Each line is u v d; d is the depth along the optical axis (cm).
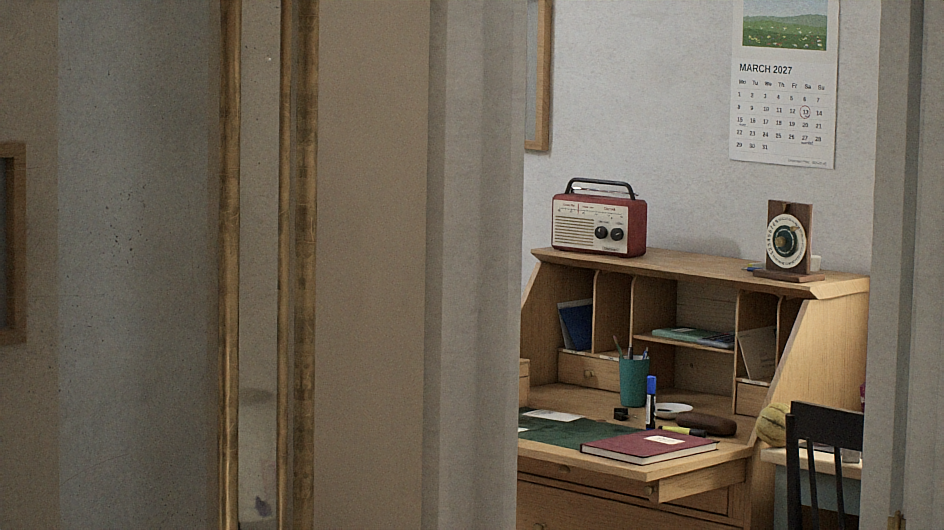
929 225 293.3
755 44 564.0
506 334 216.8
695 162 579.7
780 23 558.6
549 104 609.7
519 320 217.5
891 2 294.1
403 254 207.6
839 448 488.9
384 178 205.0
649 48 586.5
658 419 545.0
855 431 484.0
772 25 560.2
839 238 553.0
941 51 290.1
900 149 295.6
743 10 565.5
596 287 577.9
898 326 298.1
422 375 210.9
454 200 208.1
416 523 212.2
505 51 212.8
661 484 497.9
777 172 563.5
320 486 203.0
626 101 592.7
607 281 580.7
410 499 211.3
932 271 293.6
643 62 588.1
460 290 209.8
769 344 556.6
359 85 201.7
